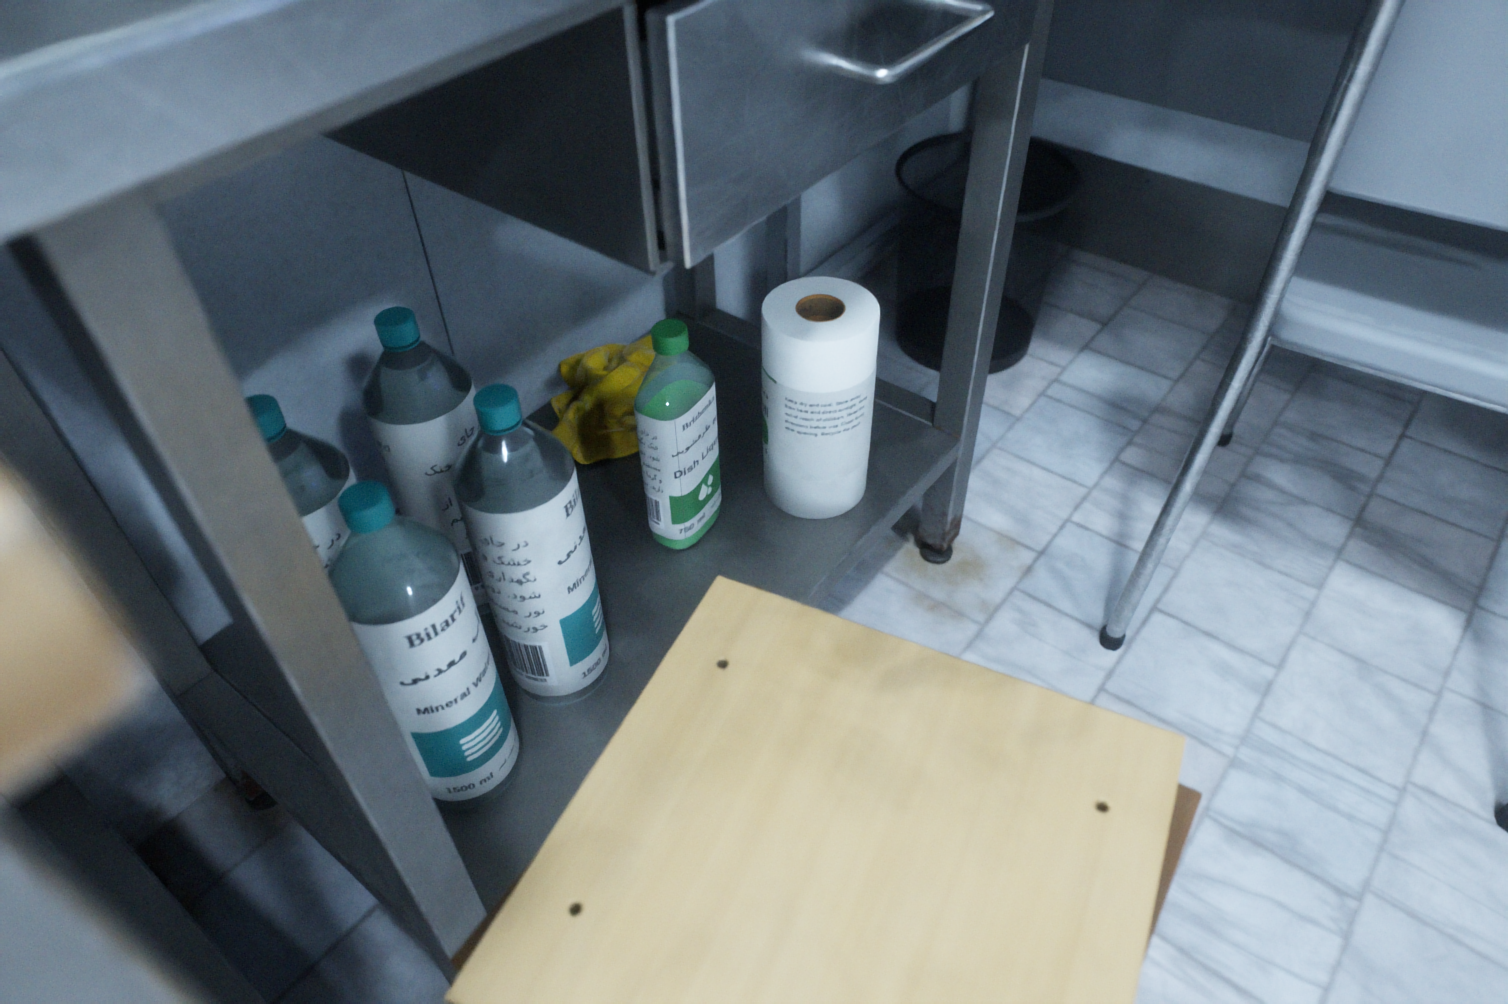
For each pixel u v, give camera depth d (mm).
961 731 590
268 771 872
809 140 632
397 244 995
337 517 760
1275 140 1525
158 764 1040
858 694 610
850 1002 486
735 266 1470
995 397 1543
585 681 893
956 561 1310
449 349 1108
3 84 271
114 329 359
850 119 658
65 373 802
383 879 800
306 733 555
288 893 1024
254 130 327
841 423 976
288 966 973
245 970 972
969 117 1808
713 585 675
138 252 354
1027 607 1253
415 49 359
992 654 1205
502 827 828
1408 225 1006
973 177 946
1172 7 1469
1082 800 556
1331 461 1421
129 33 290
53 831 840
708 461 992
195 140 314
